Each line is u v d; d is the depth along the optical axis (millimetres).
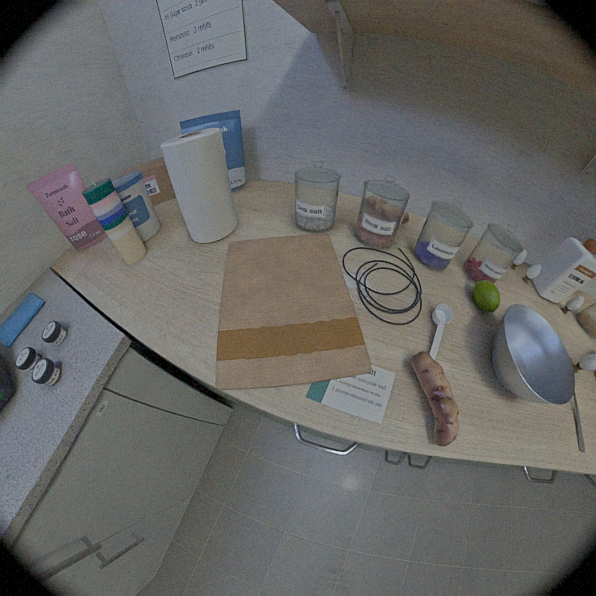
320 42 267
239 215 492
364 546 568
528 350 250
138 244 383
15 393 185
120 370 295
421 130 360
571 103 156
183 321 310
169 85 402
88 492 204
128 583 263
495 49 150
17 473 119
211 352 281
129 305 325
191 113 481
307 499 735
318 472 824
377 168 490
